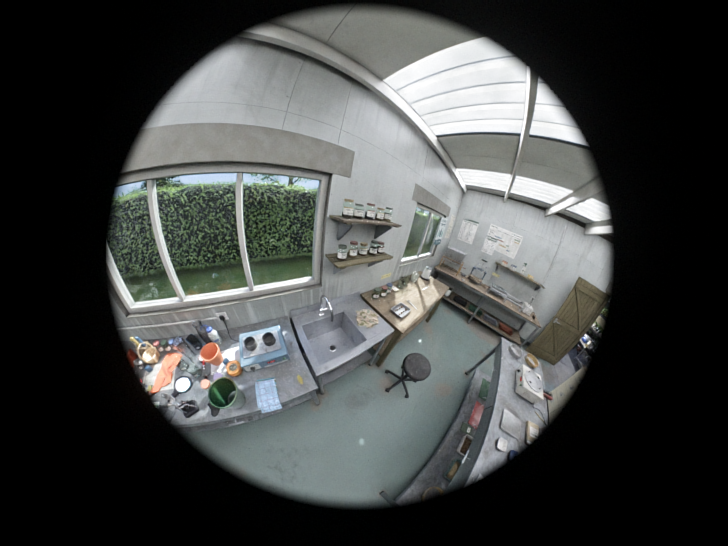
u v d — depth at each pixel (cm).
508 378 51.6
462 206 276.4
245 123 36.4
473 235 264.9
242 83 21.7
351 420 79.0
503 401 35.9
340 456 43.0
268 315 92.2
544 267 132.0
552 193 76.6
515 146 60.9
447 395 101.2
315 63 32.6
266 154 51.9
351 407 92.6
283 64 25.2
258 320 87.4
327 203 90.5
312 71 35.7
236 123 33.5
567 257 87.1
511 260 195.2
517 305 167.8
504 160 91.9
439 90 49.3
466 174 187.4
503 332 171.4
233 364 47.4
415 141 110.1
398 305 144.3
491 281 235.6
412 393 110.0
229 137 35.1
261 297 84.7
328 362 76.0
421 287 191.2
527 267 164.7
